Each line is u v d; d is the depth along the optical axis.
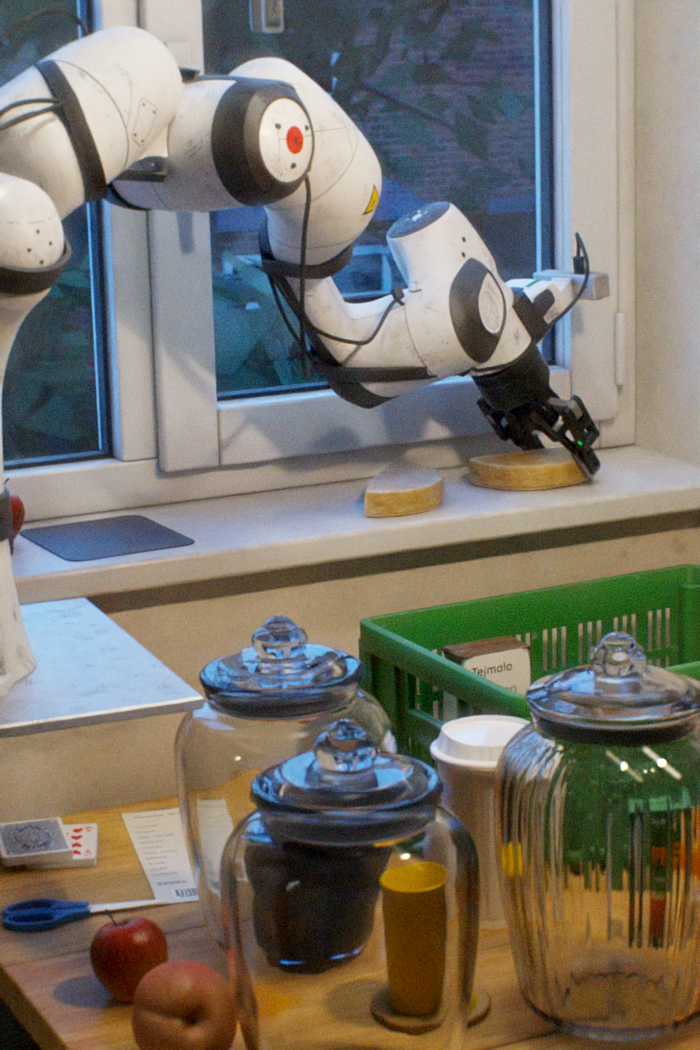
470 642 2.163
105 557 2.139
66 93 1.730
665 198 2.479
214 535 2.216
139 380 2.317
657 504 2.367
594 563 2.395
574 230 2.479
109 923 1.756
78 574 2.103
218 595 2.214
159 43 1.830
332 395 2.393
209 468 2.370
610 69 2.459
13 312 1.627
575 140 2.457
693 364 2.469
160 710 1.660
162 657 2.200
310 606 2.259
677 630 2.336
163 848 2.059
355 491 2.394
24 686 1.708
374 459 2.451
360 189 2.019
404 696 2.106
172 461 2.326
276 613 2.245
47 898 1.934
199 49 2.253
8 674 1.705
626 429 2.583
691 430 2.488
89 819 2.139
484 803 1.825
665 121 2.460
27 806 2.169
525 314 2.293
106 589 2.118
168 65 1.825
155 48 1.821
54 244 1.623
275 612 2.244
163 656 2.201
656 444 2.557
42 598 2.092
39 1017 1.729
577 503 2.325
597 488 2.375
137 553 2.153
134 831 2.103
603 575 2.403
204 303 2.308
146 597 2.181
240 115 1.831
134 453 2.330
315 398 2.384
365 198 2.028
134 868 2.014
